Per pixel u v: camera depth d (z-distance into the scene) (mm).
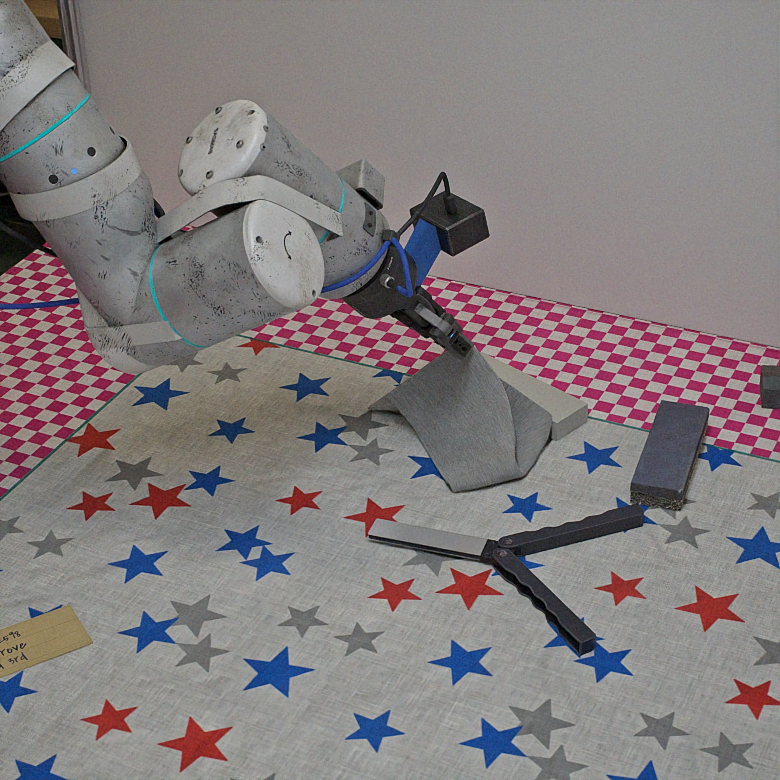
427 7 1806
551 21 1748
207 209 1401
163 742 1347
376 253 1509
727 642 1426
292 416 1742
